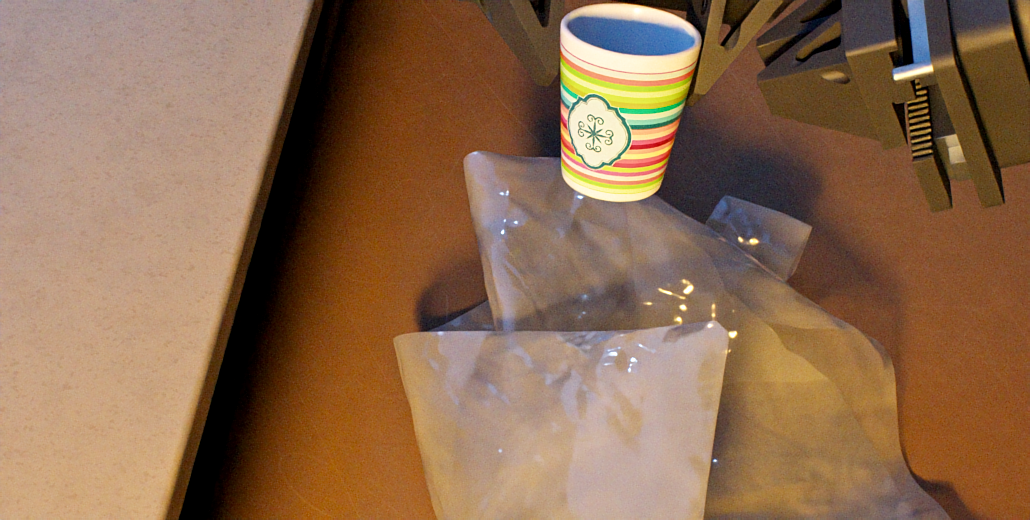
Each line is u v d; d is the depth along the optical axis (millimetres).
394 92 1139
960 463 975
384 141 1101
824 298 1058
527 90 1163
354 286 1002
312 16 987
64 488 707
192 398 754
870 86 613
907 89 613
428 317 993
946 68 587
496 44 1196
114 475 716
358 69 1151
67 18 934
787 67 641
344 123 1108
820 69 625
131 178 850
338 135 1098
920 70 594
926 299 1072
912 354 1034
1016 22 610
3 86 885
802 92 642
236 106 902
